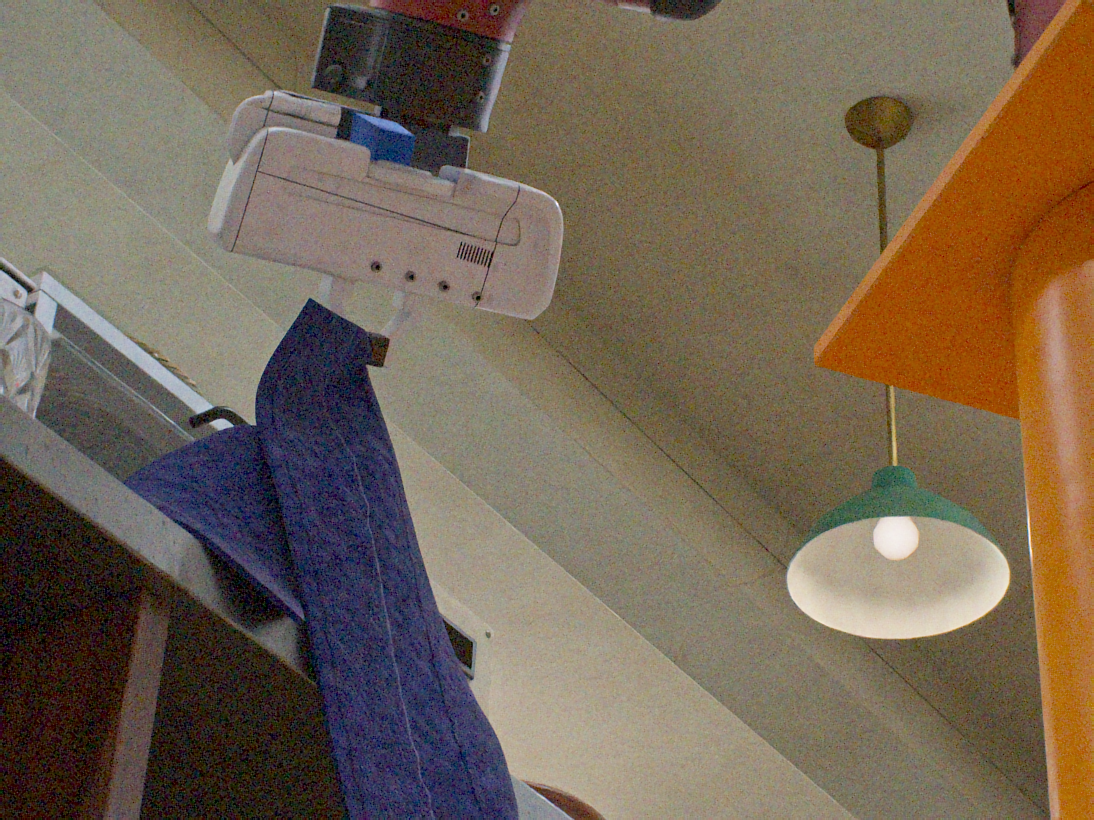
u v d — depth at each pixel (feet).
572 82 13.009
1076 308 3.384
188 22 12.152
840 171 13.443
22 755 4.124
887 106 12.974
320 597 4.446
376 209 4.851
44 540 4.084
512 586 16.695
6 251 14.252
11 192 13.861
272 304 13.257
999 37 12.632
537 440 14.087
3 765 4.138
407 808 4.353
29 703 4.183
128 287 14.454
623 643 17.182
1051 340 3.409
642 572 15.068
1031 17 3.805
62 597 4.215
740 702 16.180
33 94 12.101
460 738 4.525
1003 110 3.374
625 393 14.707
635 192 13.642
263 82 12.536
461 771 4.477
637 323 14.508
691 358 14.737
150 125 12.234
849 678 16.042
